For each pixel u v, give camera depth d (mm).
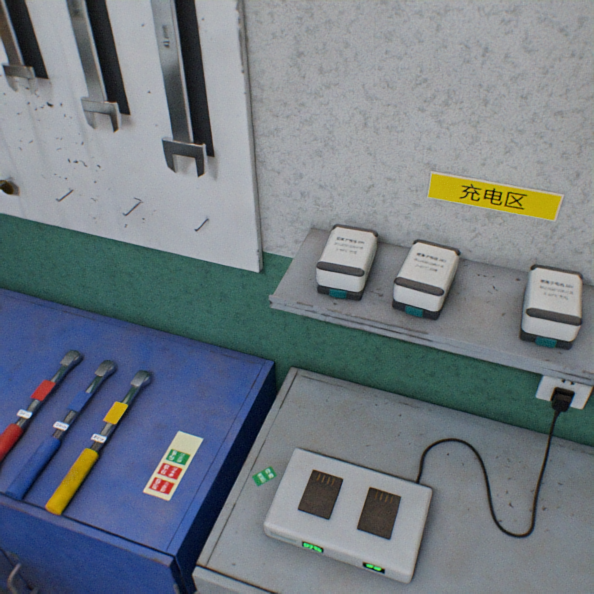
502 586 1104
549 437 1211
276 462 1286
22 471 1244
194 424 1354
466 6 835
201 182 1166
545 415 1294
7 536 1367
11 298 1641
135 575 1241
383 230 1124
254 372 1453
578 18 800
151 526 1193
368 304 1028
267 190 1154
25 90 1164
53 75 1119
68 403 1399
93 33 1032
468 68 887
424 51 892
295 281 1070
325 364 1427
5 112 1218
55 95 1147
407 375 1357
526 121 909
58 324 1572
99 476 1270
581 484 1239
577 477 1250
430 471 1265
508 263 1080
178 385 1430
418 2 852
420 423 1347
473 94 909
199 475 1267
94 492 1245
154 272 1419
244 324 1432
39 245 1499
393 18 877
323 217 1151
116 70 1065
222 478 1308
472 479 1251
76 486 1232
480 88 900
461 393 1337
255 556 1149
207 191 1175
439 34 870
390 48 906
